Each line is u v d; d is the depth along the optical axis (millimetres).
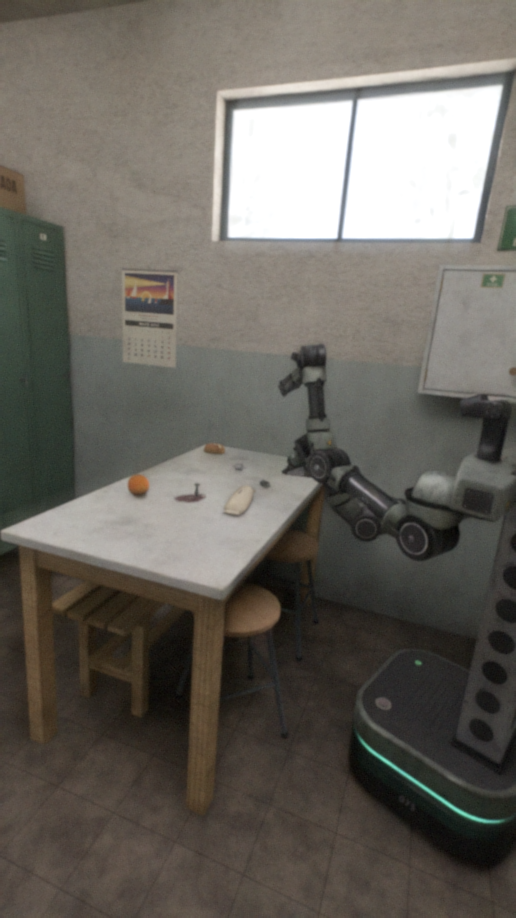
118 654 1995
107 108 2325
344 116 2073
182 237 2341
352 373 2202
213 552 1318
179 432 2604
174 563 1242
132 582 1278
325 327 2198
